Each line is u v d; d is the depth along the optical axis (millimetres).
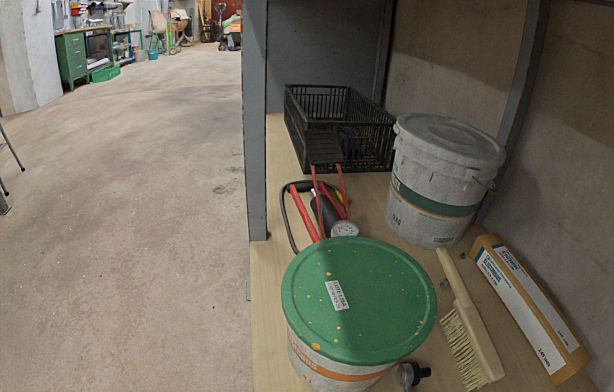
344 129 1175
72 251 767
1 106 2286
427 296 303
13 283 602
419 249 601
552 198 467
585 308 347
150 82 3041
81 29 2886
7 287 582
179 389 478
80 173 1195
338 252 366
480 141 540
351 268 343
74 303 607
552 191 467
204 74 3324
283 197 752
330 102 1242
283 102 1331
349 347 252
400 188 593
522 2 447
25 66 2133
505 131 540
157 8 6039
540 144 494
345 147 977
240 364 549
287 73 1252
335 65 1252
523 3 445
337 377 287
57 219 891
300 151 896
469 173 461
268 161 918
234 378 518
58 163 1282
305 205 726
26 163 1280
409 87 1099
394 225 641
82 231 854
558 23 367
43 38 2275
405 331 266
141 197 1054
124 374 480
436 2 799
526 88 464
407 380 325
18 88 2244
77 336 528
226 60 4489
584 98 353
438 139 519
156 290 696
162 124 1758
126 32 4750
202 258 813
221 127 1708
